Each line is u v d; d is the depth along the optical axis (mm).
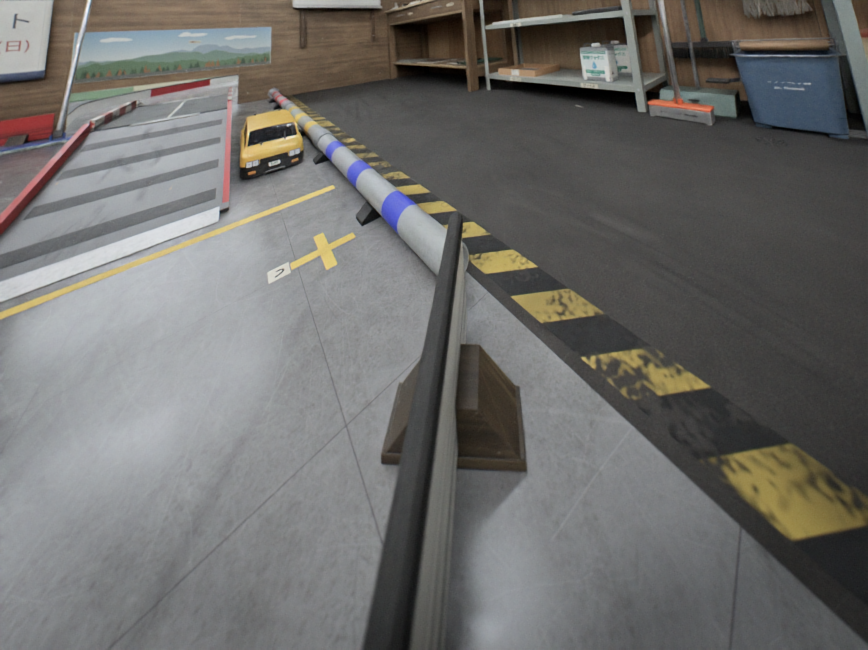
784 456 267
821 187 665
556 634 196
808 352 347
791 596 203
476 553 229
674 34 1601
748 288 433
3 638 210
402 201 609
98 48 1924
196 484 278
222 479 280
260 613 211
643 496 251
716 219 586
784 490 248
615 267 489
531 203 689
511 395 316
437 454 212
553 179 791
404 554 147
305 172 958
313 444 299
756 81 1041
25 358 412
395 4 3290
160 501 269
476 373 309
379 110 1754
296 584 222
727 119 1143
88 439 317
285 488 271
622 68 1638
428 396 211
